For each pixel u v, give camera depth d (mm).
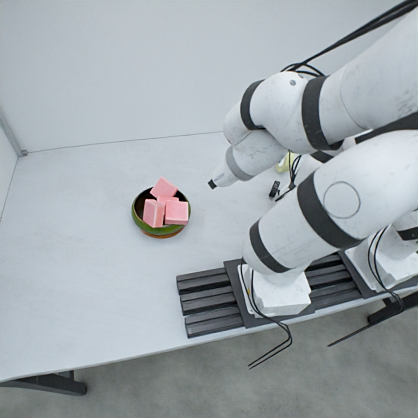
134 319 626
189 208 761
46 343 585
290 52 871
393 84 224
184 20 735
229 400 1156
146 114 966
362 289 640
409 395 1193
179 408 1131
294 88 311
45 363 559
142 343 595
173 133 1056
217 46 815
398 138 207
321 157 590
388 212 196
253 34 802
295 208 263
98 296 657
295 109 319
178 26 745
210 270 665
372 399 1167
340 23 841
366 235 221
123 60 794
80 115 913
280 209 290
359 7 831
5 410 1098
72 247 739
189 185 903
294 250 290
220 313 601
